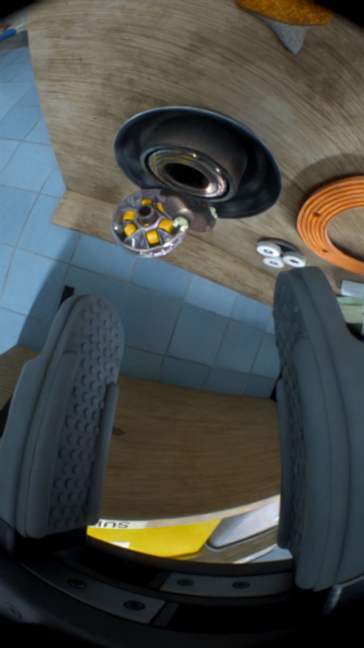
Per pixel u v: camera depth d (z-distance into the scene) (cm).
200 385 60.1
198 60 7.6
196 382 59.5
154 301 52.5
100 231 44.0
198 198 23.9
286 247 35.6
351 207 16.4
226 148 14.6
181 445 29.1
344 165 13.0
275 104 10.2
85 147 23.2
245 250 48.5
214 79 9.5
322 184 17.5
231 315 60.1
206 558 26.3
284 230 32.1
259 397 68.8
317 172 16.1
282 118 11.5
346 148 10.8
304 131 11.8
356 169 12.4
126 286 49.9
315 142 12.4
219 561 25.3
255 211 24.8
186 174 21.5
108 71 9.4
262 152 16.2
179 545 18.1
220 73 8.6
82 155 25.5
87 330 5.7
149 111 12.2
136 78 10.4
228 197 20.6
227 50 5.9
